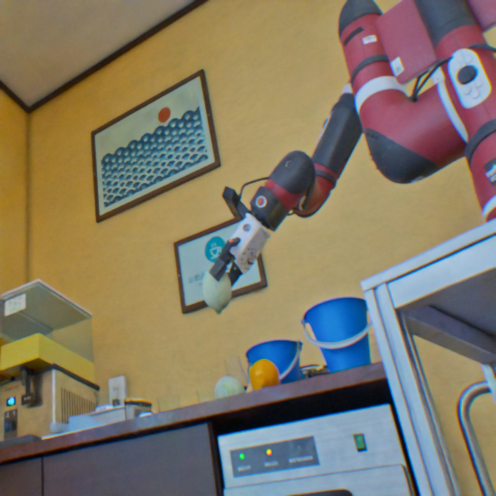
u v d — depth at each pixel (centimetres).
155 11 277.6
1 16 280.1
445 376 161.7
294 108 221.3
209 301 148.6
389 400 129.6
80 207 277.1
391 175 125.0
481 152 101.9
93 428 159.1
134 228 251.4
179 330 220.2
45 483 165.4
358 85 137.7
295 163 145.4
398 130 122.5
